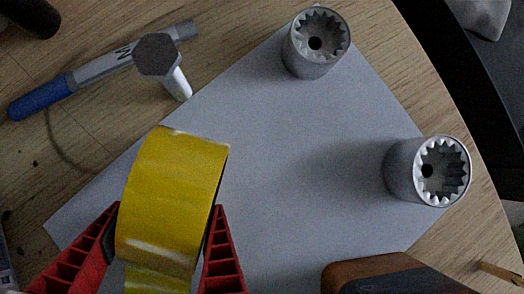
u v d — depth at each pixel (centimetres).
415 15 29.2
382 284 18.1
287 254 23.3
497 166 29.2
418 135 24.0
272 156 23.4
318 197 23.5
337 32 20.4
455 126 24.2
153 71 14.6
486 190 24.2
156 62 14.6
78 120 23.0
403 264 20.8
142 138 23.1
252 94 23.5
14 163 22.6
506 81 31.7
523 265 24.3
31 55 22.9
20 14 18.4
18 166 22.6
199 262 23.0
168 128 18.5
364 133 23.8
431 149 21.4
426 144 19.5
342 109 23.8
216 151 17.5
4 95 22.7
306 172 23.5
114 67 22.1
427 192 19.4
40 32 21.5
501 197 30.4
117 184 22.9
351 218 23.6
